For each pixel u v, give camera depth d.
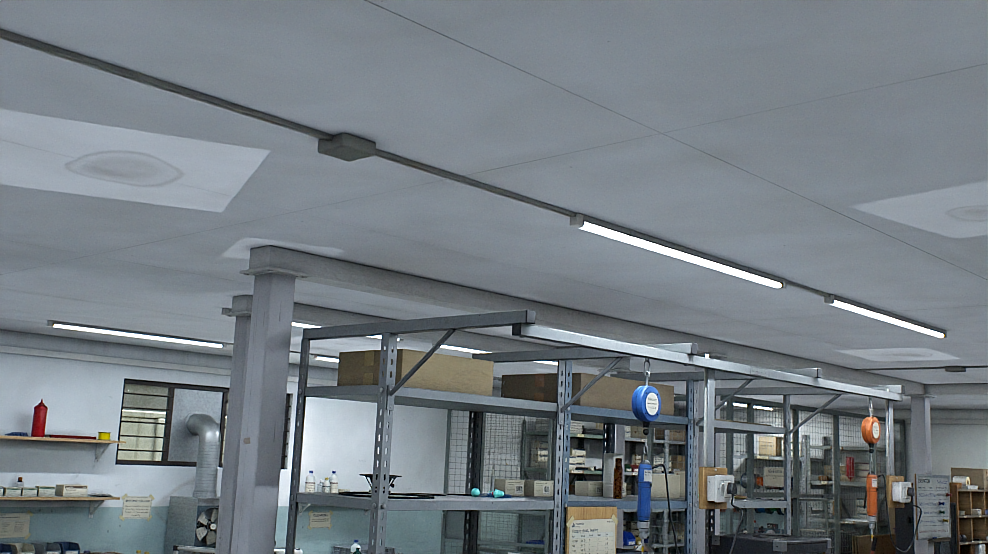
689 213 2.708
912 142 2.051
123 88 1.945
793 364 5.935
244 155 2.356
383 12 1.557
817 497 8.801
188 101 2.002
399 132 2.136
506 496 3.673
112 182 2.657
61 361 6.723
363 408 8.522
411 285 3.820
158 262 3.805
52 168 2.545
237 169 2.478
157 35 1.684
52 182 2.685
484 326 2.882
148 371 7.161
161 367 7.217
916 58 1.639
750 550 3.924
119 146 2.329
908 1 1.443
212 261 3.734
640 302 4.232
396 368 3.258
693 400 4.334
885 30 1.541
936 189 2.378
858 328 4.700
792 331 4.901
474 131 2.107
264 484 3.292
